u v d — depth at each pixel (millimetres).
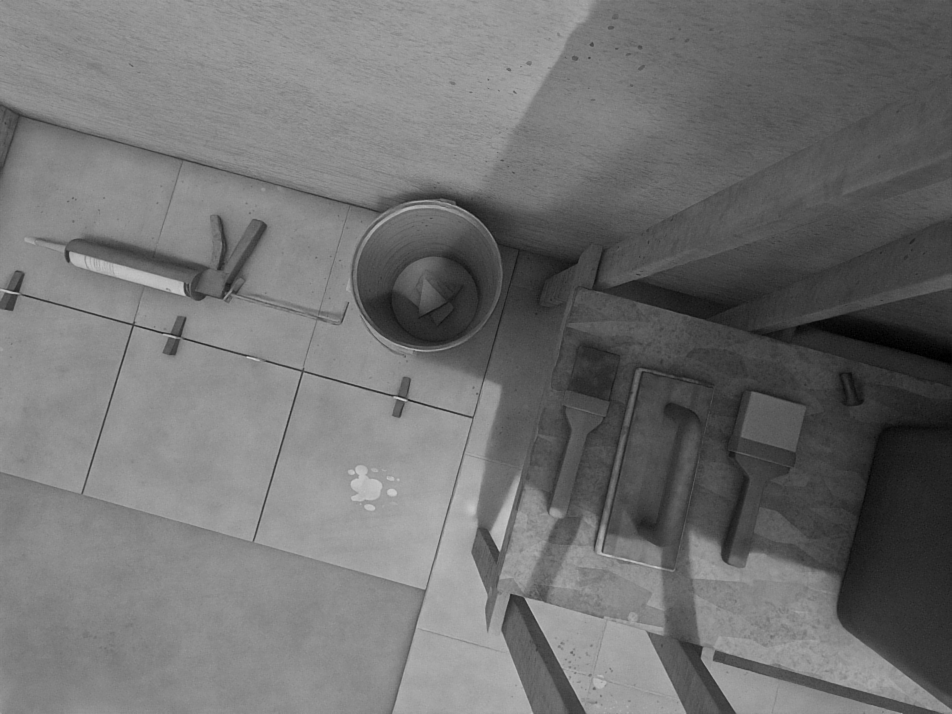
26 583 810
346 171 673
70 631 806
